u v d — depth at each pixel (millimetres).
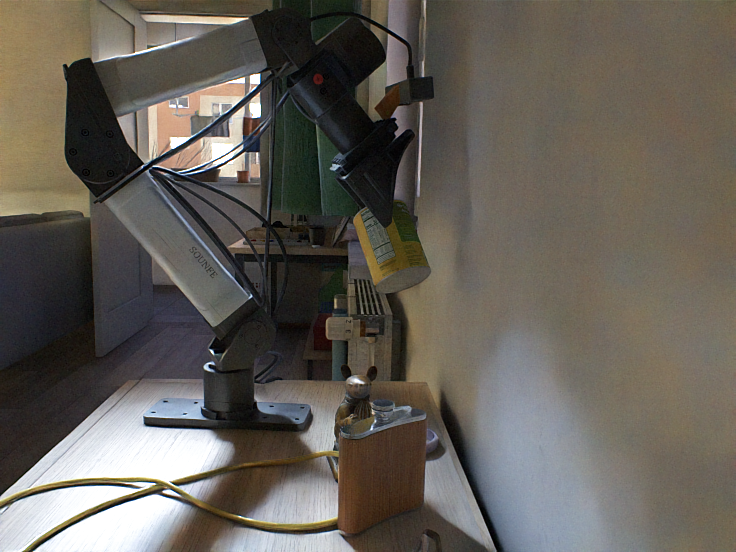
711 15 262
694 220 271
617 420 343
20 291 3065
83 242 3787
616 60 353
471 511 581
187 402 818
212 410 766
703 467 261
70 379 3251
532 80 512
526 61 531
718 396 252
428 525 555
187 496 585
